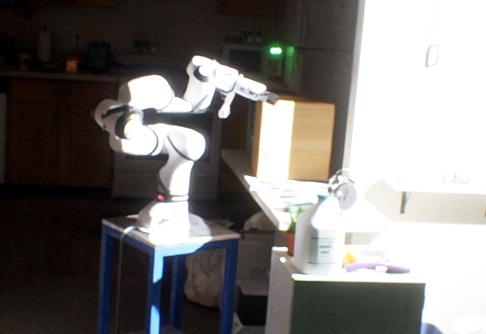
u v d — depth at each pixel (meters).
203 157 7.688
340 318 3.500
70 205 7.445
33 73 7.311
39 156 7.464
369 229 3.834
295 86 7.544
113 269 6.076
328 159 4.438
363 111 4.260
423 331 4.450
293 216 3.704
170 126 4.010
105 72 7.601
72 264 6.109
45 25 7.762
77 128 7.470
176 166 3.968
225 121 7.669
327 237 3.461
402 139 4.315
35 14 7.847
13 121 7.379
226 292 4.086
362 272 3.559
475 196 4.427
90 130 7.490
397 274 3.564
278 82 7.686
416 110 4.295
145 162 7.560
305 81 7.550
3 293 5.526
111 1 7.595
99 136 7.515
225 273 4.083
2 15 7.806
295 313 3.460
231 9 7.762
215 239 3.986
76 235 6.709
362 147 4.292
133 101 3.728
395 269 3.553
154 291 3.860
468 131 4.355
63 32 7.912
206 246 3.968
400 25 4.211
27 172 7.478
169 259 6.354
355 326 3.516
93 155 7.532
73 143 7.491
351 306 3.498
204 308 5.541
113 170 7.629
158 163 7.579
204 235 3.989
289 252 3.681
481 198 4.433
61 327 5.112
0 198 7.487
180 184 4.003
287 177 4.433
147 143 3.846
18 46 7.875
